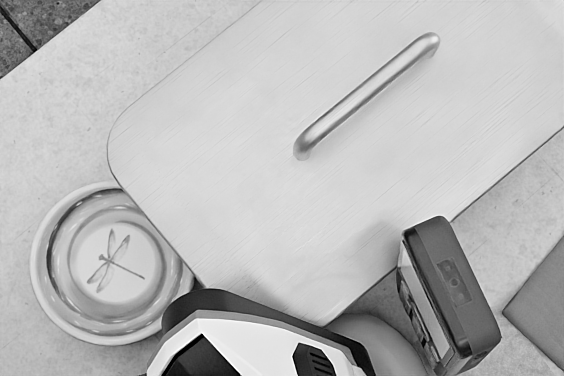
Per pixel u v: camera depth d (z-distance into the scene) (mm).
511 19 702
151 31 770
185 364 600
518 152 694
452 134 692
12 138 760
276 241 683
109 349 743
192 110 693
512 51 699
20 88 764
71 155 759
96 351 742
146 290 739
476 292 570
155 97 696
